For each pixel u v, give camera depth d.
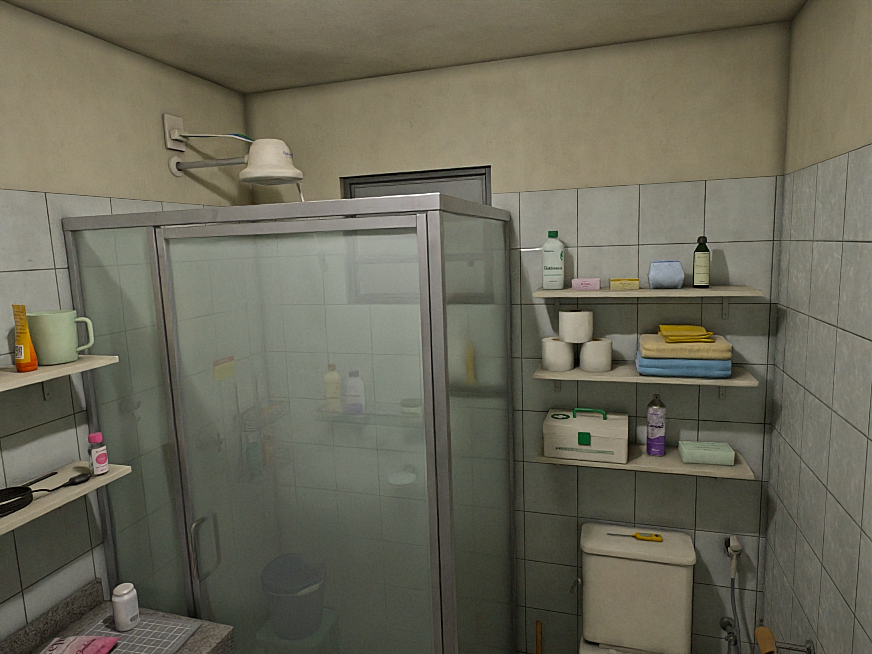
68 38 1.517
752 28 1.696
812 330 1.471
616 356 1.956
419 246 1.213
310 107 2.166
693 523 1.959
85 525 1.577
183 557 1.545
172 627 1.484
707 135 1.774
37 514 1.249
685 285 1.856
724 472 1.716
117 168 1.671
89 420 1.577
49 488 1.366
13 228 1.382
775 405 1.796
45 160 1.458
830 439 1.345
